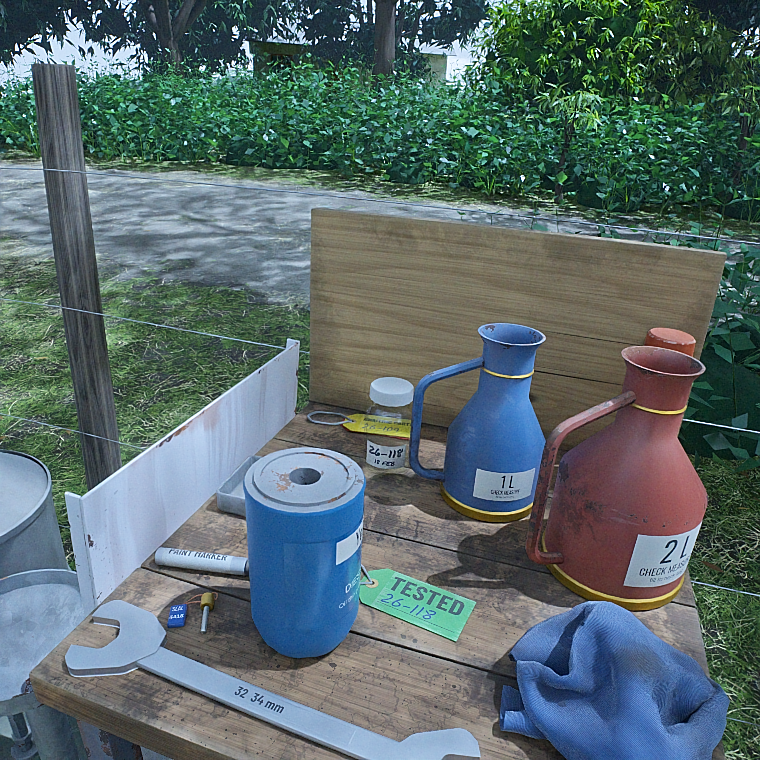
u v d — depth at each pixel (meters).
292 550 0.434
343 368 0.916
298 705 0.449
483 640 0.528
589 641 0.460
